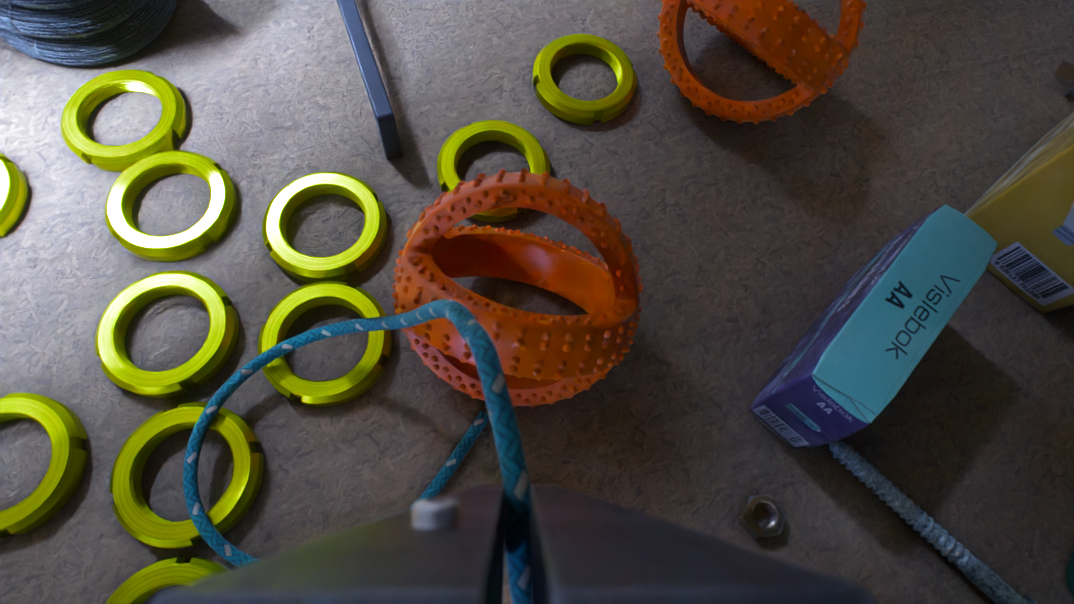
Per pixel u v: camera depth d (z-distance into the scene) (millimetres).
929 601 273
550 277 304
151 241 295
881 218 343
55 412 264
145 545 257
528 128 346
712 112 342
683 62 350
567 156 342
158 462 269
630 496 279
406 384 289
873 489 284
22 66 334
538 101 353
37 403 265
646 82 364
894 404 305
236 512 257
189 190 316
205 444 273
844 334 248
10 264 295
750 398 300
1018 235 311
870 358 246
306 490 269
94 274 296
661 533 75
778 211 340
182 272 292
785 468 289
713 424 294
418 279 230
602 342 231
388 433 281
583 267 292
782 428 285
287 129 334
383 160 331
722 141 354
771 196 343
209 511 255
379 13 367
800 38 289
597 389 296
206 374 277
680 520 277
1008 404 310
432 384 290
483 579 53
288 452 274
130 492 255
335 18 363
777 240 333
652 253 324
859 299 262
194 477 255
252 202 316
